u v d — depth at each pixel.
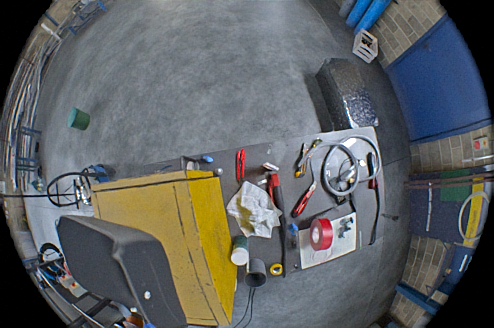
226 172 0.730
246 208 0.670
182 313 0.224
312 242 0.637
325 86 1.543
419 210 1.264
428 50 0.696
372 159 0.698
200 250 0.313
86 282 0.149
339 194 0.679
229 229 0.701
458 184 0.577
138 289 0.134
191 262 0.309
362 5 1.243
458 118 0.572
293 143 0.741
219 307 0.292
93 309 0.344
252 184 0.719
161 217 0.322
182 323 0.201
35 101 1.838
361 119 1.268
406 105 1.503
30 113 1.709
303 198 0.698
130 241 0.166
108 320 0.436
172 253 0.312
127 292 0.257
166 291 0.200
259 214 0.665
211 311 0.290
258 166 0.732
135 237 0.182
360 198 0.706
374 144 0.719
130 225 0.319
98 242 0.248
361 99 1.292
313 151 0.704
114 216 0.321
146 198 0.327
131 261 0.146
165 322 0.150
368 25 1.425
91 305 0.500
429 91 0.976
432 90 0.916
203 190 0.434
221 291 0.333
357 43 1.595
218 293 0.307
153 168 0.736
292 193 0.716
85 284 0.143
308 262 0.673
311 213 0.704
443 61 0.526
